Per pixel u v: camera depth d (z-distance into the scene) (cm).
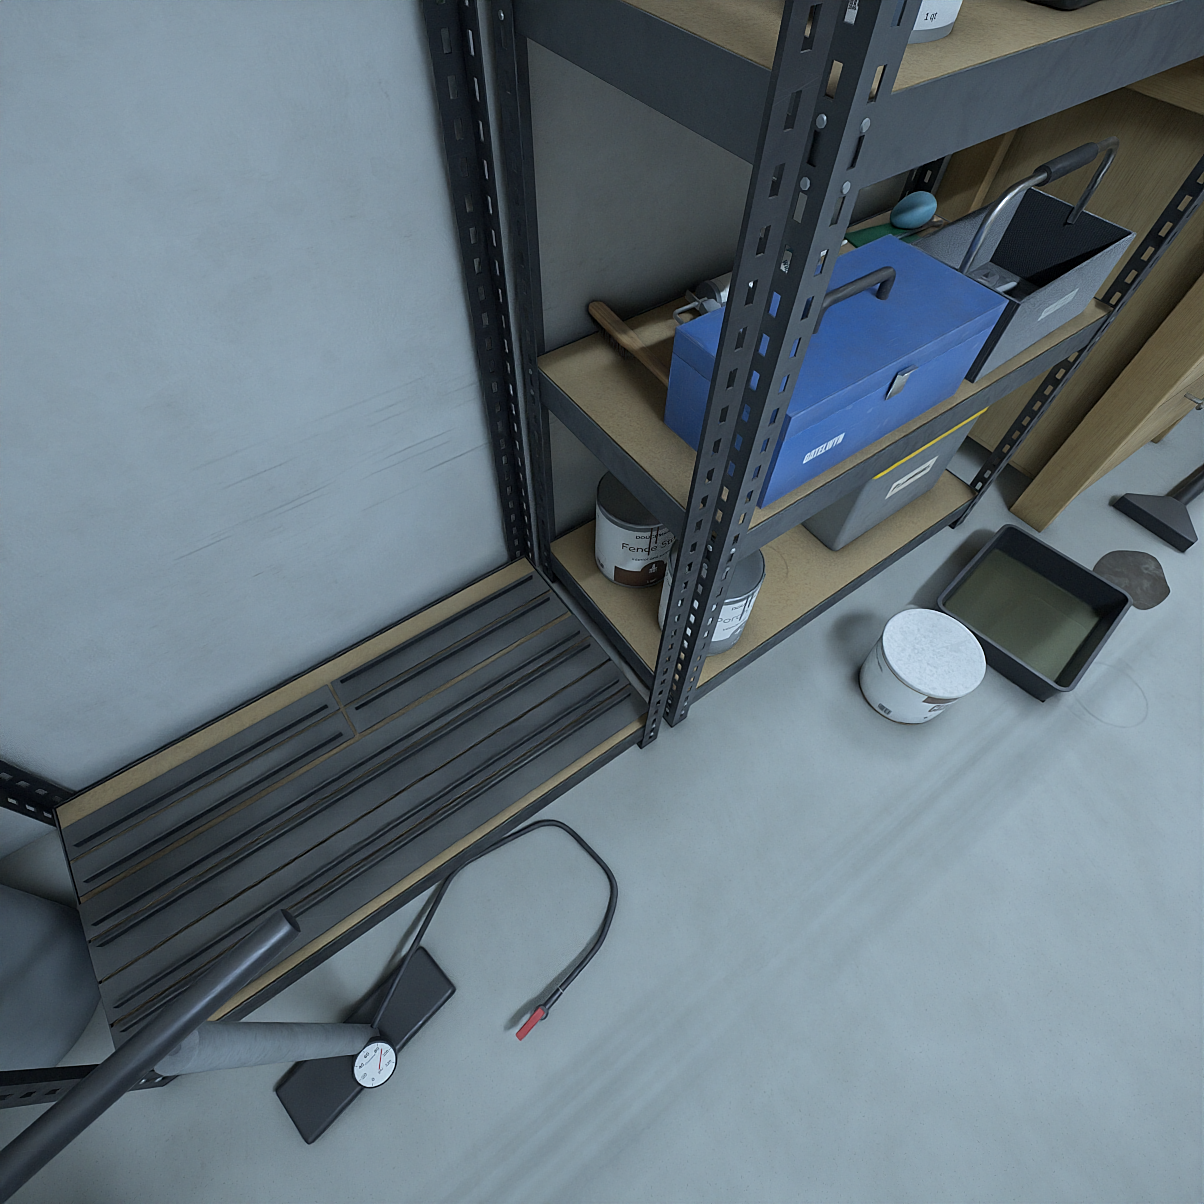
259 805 105.2
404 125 69.6
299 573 105.1
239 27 56.7
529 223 83.8
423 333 88.3
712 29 49.0
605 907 107.8
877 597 143.8
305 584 107.6
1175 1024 100.5
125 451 75.7
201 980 48.6
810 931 106.5
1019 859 113.6
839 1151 91.2
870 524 138.6
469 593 130.0
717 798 118.3
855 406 78.5
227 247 67.6
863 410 80.8
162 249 64.4
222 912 96.4
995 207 84.4
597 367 98.4
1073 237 104.9
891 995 101.8
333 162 68.0
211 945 93.4
